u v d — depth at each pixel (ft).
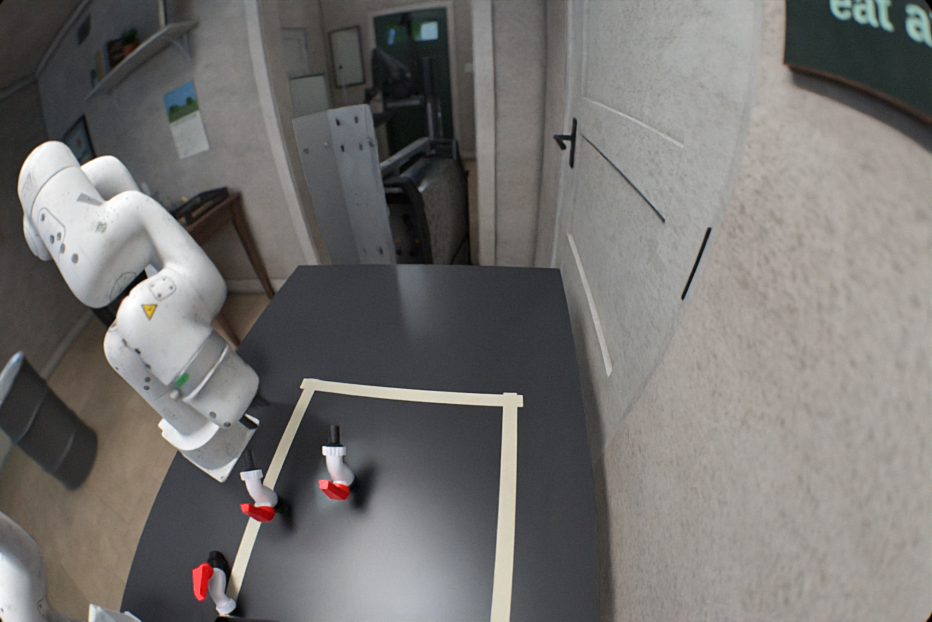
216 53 3.348
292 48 8.459
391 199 3.667
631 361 1.586
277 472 1.372
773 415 0.509
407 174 4.366
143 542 0.918
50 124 3.140
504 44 3.452
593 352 2.300
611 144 1.808
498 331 2.067
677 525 0.809
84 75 2.700
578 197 2.941
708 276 0.827
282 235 5.797
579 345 2.896
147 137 4.210
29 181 0.314
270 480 1.336
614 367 1.839
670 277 1.194
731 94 0.642
